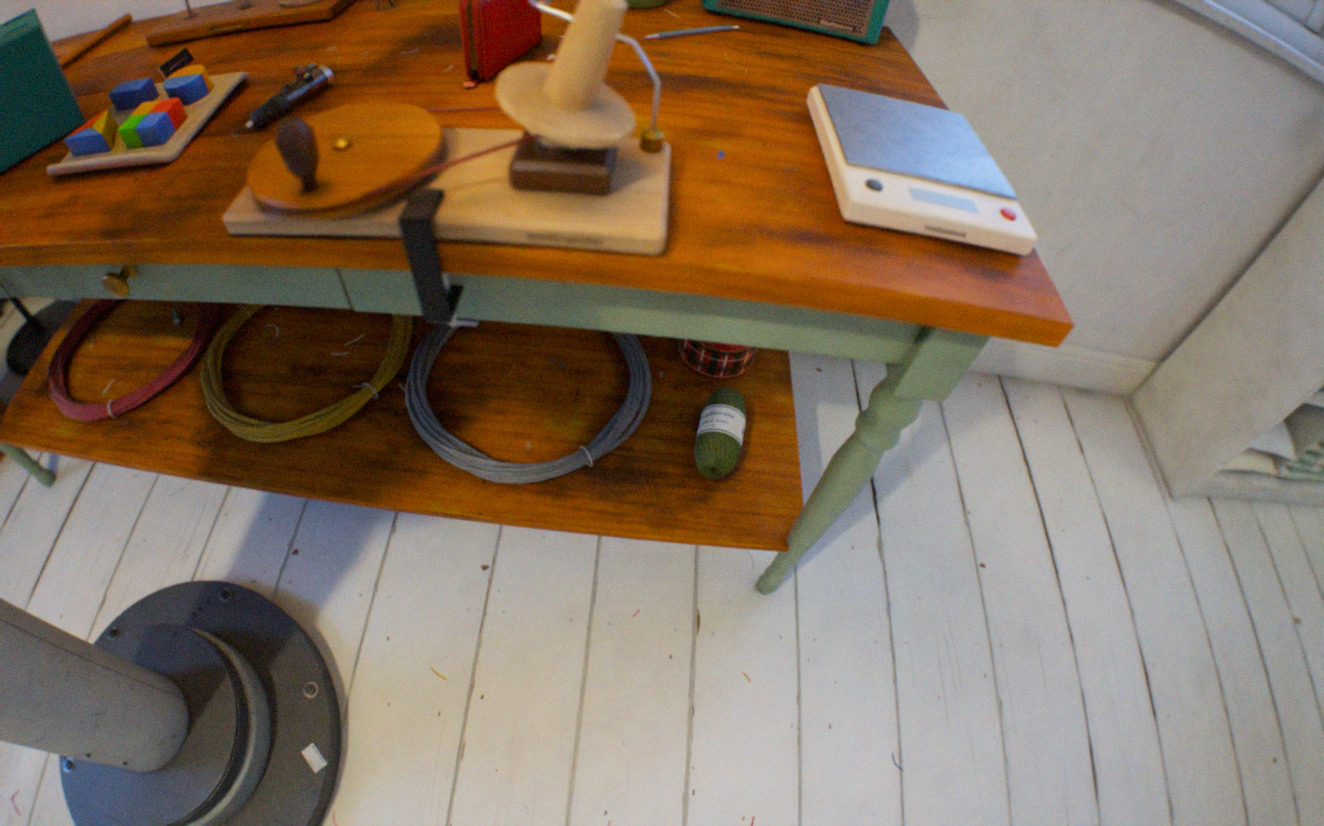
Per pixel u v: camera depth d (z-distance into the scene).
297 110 0.514
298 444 0.919
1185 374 1.155
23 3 0.713
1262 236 0.902
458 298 0.461
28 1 0.713
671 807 0.819
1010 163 0.929
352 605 0.971
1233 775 0.791
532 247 0.395
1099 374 1.312
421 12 0.681
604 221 0.383
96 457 0.874
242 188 0.434
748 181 0.457
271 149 0.401
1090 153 0.874
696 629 0.987
